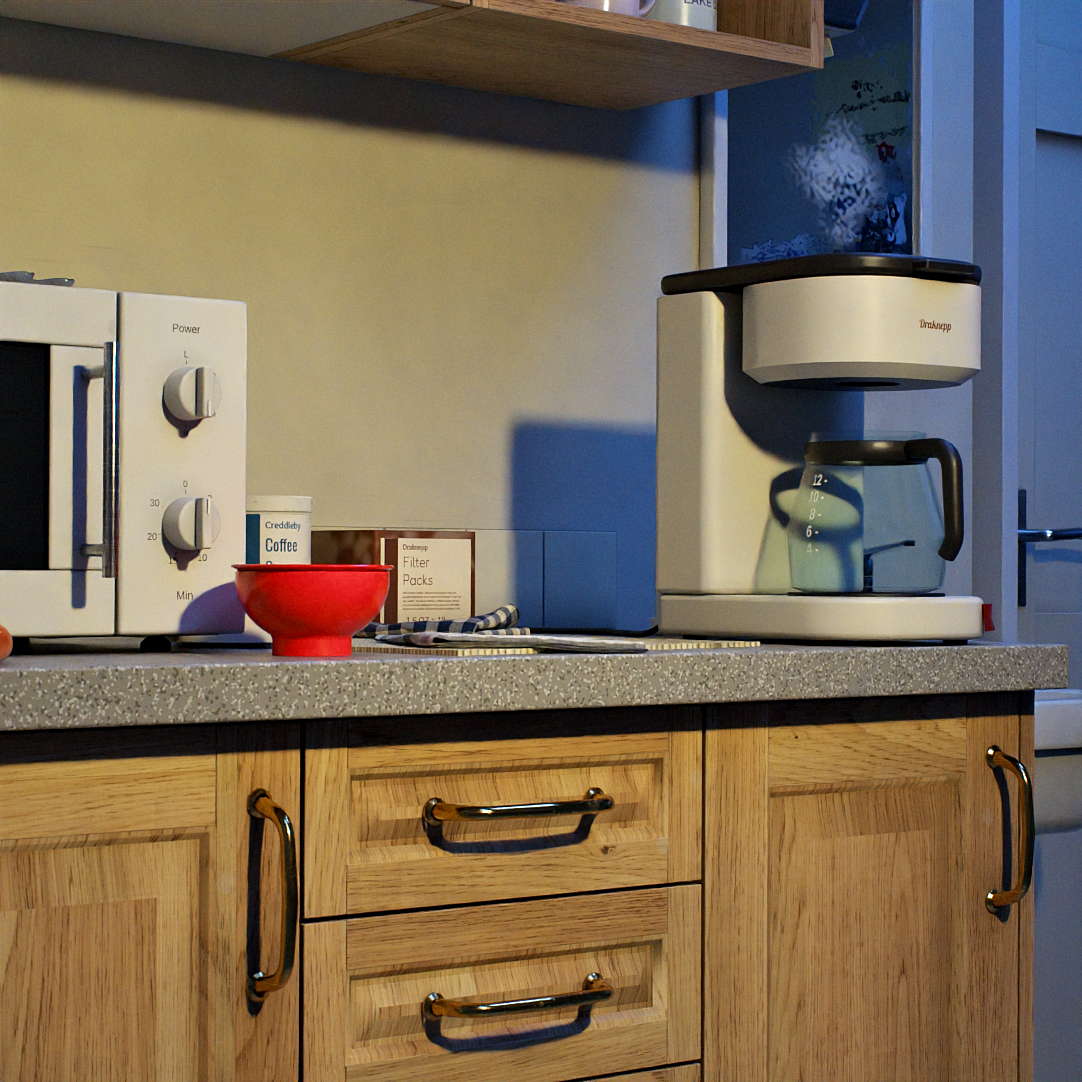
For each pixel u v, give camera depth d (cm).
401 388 258.8
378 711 179.5
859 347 216.1
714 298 228.5
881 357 216.3
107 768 170.4
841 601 215.7
